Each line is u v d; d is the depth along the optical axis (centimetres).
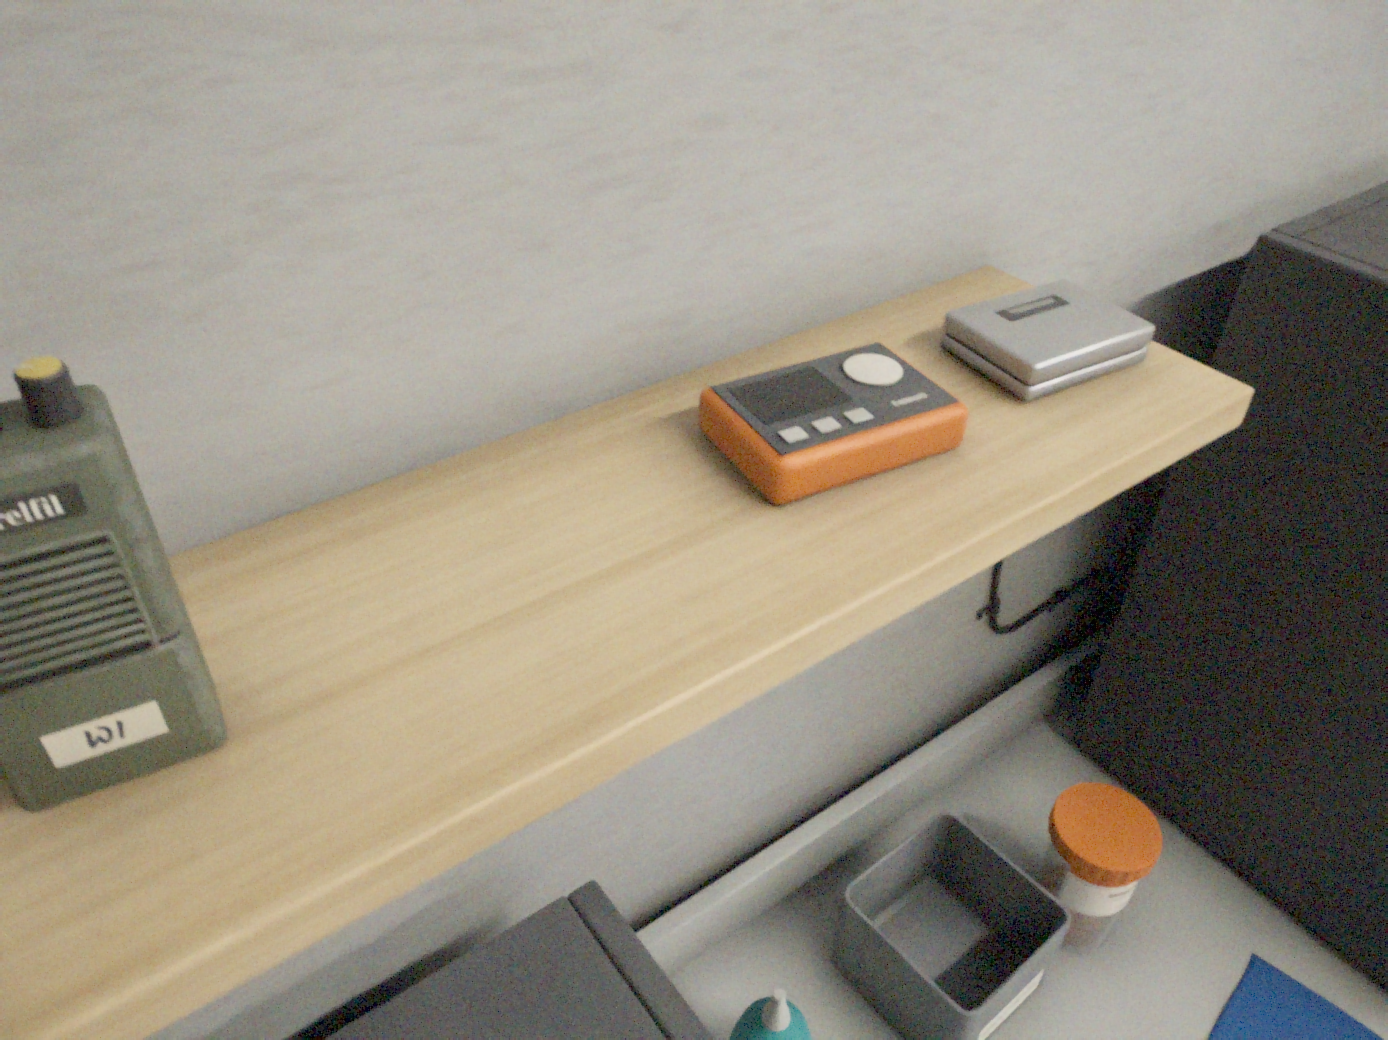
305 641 36.2
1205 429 49.9
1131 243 70.4
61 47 29.4
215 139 33.1
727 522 41.9
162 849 29.6
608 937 56.7
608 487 43.5
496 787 31.6
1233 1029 76.5
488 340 43.3
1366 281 62.1
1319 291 64.5
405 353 41.3
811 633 37.4
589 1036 52.5
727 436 44.1
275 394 38.8
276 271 36.5
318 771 31.9
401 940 61.3
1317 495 69.2
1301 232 66.6
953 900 84.0
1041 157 59.5
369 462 42.9
